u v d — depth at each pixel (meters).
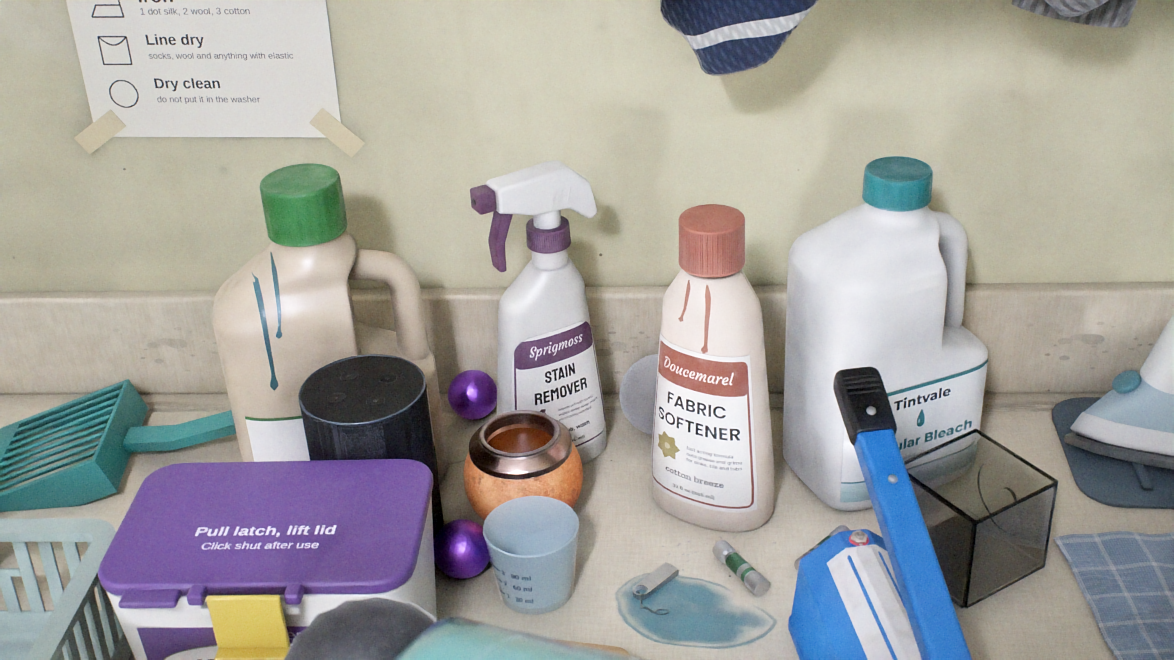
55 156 1.122
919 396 0.979
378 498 0.861
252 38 1.053
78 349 1.196
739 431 0.962
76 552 0.906
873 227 0.943
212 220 1.141
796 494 1.042
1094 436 1.050
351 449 0.908
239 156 1.109
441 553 0.958
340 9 1.038
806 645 0.872
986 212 1.081
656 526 1.018
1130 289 1.088
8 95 1.097
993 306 1.102
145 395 1.215
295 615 0.811
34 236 1.163
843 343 0.943
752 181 1.084
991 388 1.142
